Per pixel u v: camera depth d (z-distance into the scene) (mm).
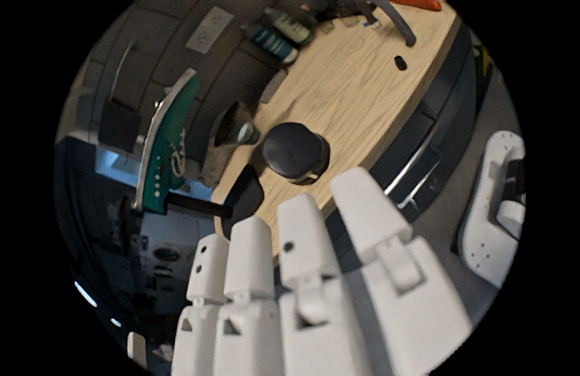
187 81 184
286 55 397
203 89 437
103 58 192
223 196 484
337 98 254
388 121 180
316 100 293
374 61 212
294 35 366
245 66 444
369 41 228
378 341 614
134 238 1986
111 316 2005
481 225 284
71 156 798
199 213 2473
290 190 277
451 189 637
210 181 530
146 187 232
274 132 238
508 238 177
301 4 351
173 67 352
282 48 378
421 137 264
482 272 226
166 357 911
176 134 216
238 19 335
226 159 509
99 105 273
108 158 2145
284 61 417
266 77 462
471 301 336
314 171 230
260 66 461
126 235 2060
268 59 454
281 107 380
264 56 443
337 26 318
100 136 283
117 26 152
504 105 336
